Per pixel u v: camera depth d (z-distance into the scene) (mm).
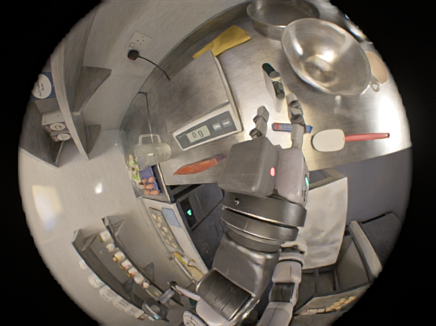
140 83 478
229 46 256
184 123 343
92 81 199
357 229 446
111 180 791
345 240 513
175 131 401
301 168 53
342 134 164
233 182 60
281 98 162
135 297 426
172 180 588
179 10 135
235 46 253
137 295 501
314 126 216
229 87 314
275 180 61
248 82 279
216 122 315
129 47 207
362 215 492
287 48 149
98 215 595
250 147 63
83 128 411
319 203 227
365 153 129
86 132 515
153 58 342
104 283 244
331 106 171
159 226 888
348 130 156
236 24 211
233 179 61
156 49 295
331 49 89
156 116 550
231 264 58
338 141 177
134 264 547
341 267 435
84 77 159
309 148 238
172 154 535
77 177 487
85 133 508
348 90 105
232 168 67
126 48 206
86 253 287
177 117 353
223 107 282
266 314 78
